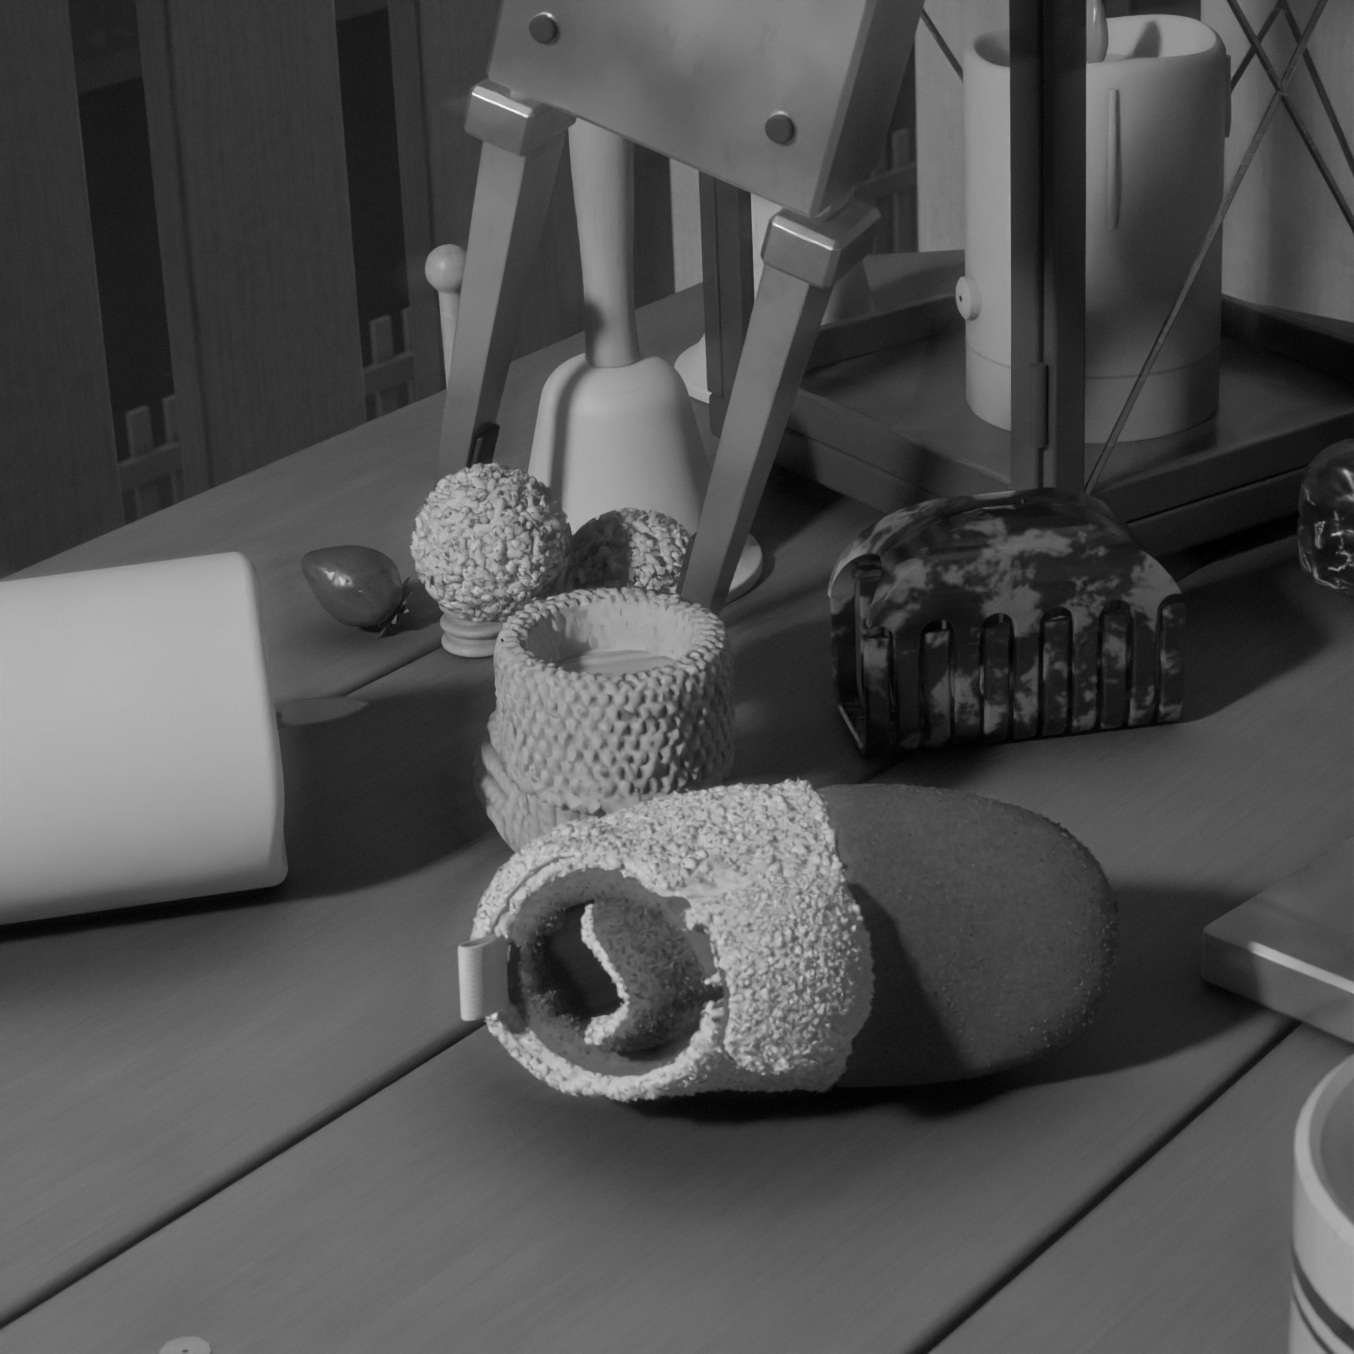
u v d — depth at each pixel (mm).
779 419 685
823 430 891
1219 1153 594
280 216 1329
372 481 944
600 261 827
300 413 1368
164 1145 612
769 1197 588
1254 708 774
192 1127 618
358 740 778
